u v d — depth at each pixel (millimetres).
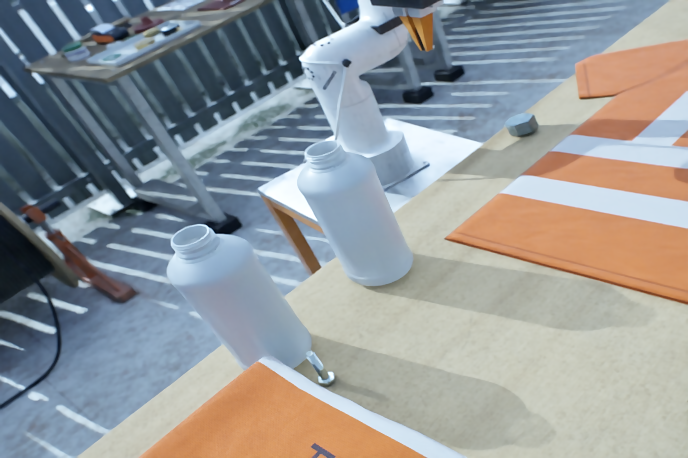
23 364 2153
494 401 617
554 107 1058
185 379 763
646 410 567
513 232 812
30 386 2029
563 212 818
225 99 3163
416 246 851
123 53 2172
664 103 966
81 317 2289
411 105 2989
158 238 2610
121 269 2488
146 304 2243
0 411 1986
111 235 2745
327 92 975
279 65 3334
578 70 1130
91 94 2766
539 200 853
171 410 727
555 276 733
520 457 563
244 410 622
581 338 651
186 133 3114
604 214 793
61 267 2057
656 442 541
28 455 1797
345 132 1026
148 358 1997
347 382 688
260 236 2406
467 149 1102
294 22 3329
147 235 2657
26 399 1998
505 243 798
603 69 1110
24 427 1896
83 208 3050
